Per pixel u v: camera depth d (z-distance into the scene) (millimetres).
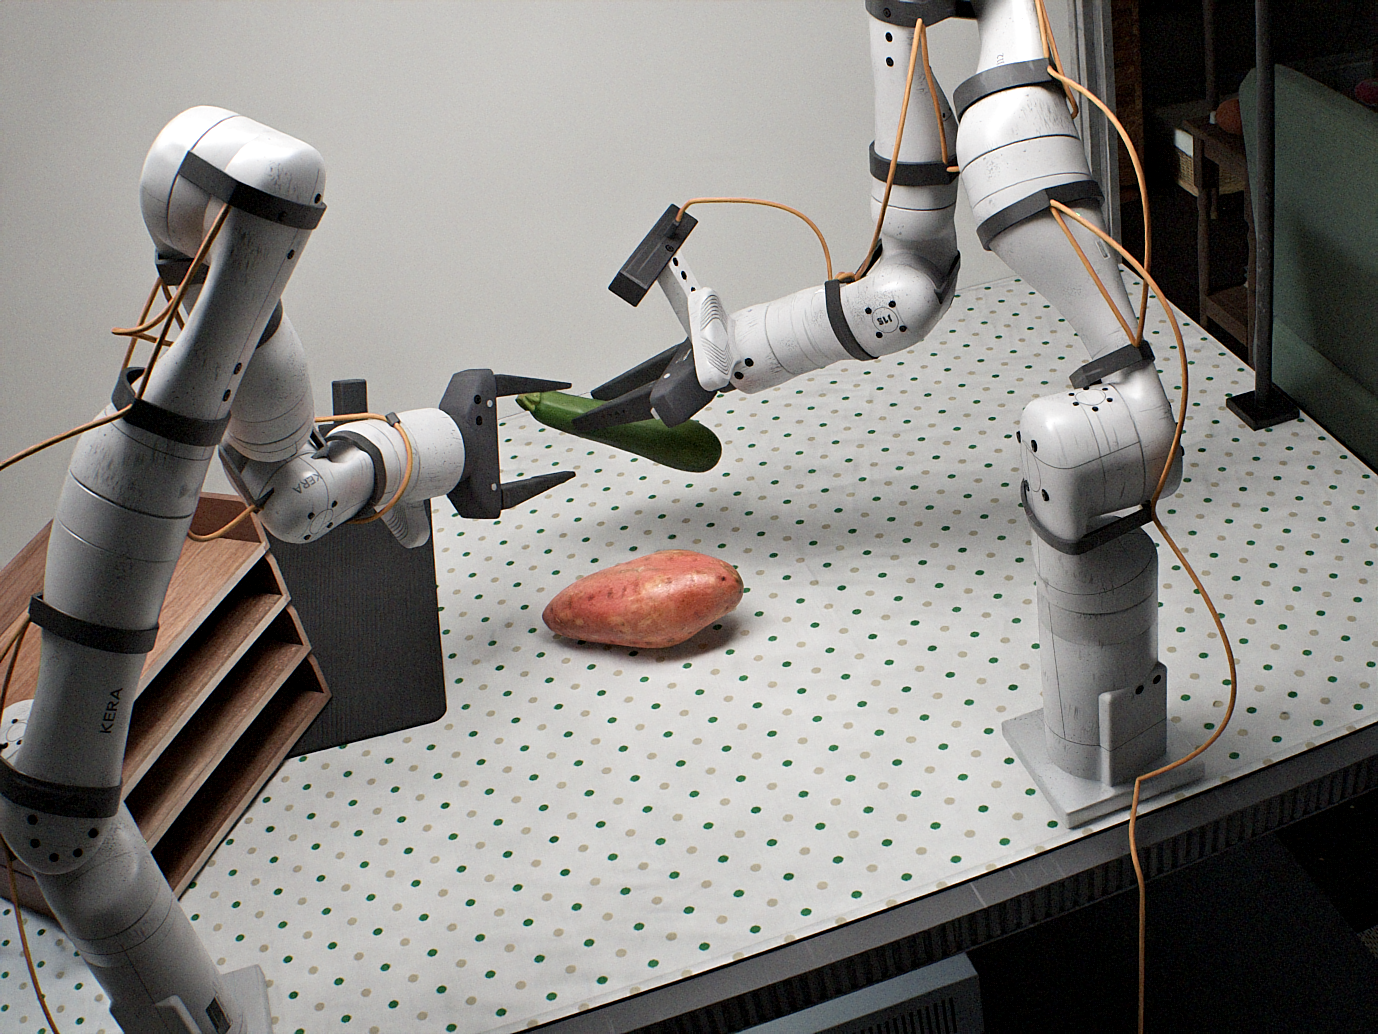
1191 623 1470
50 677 885
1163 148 4333
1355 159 2457
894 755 1364
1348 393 2849
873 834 1292
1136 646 1220
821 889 1248
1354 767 1317
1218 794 1299
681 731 1408
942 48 1831
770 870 1268
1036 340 1908
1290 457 1672
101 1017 1164
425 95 1617
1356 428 2856
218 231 834
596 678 1475
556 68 1662
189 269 903
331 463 1137
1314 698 1375
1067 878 1244
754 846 1291
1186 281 3884
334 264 1680
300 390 1038
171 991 1041
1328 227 2636
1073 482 1112
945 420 1780
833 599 1541
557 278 1804
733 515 1667
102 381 1627
